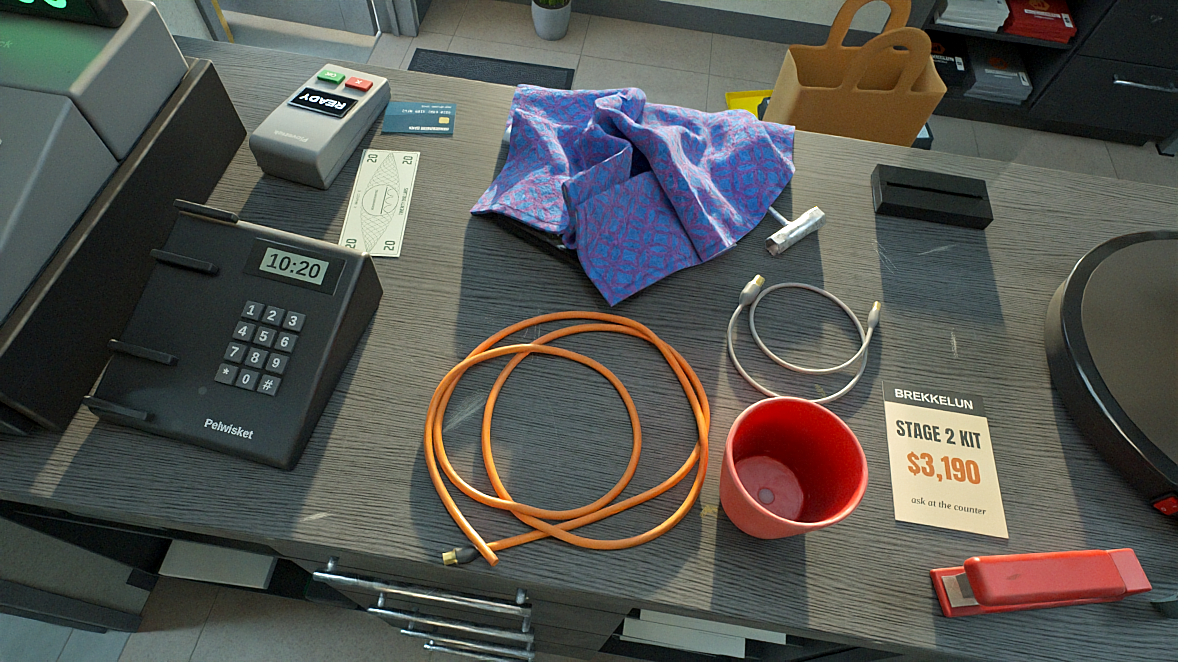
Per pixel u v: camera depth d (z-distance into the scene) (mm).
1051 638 533
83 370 578
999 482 600
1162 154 2366
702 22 2546
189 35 1262
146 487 549
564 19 2416
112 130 582
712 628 953
